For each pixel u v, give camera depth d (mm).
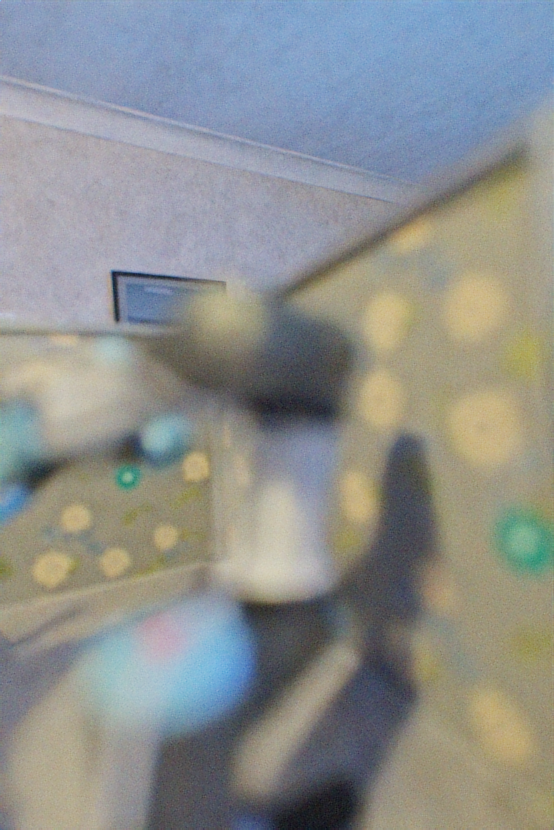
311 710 559
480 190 428
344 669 642
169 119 1699
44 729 557
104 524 1027
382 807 420
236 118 1716
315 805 392
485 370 434
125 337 1059
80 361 245
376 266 565
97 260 1646
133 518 1057
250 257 1940
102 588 1012
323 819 384
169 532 1097
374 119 1774
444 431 483
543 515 391
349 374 344
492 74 1574
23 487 536
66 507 991
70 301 1600
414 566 536
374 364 579
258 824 372
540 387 387
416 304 509
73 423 330
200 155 1838
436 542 503
